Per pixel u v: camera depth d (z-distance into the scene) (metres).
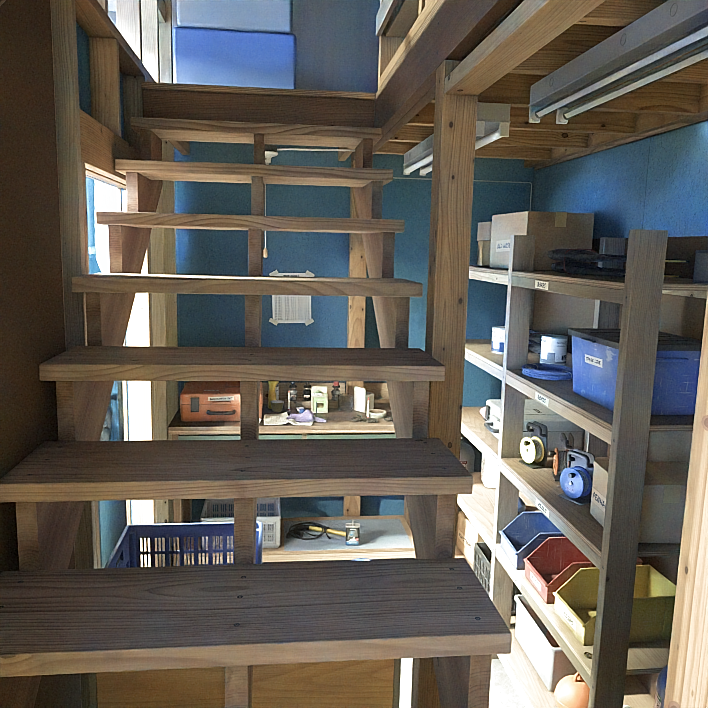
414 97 2.105
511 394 2.773
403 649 1.124
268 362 1.605
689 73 1.810
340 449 1.543
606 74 1.478
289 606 1.210
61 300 1.685
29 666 1.056
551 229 2.822
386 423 3.405
